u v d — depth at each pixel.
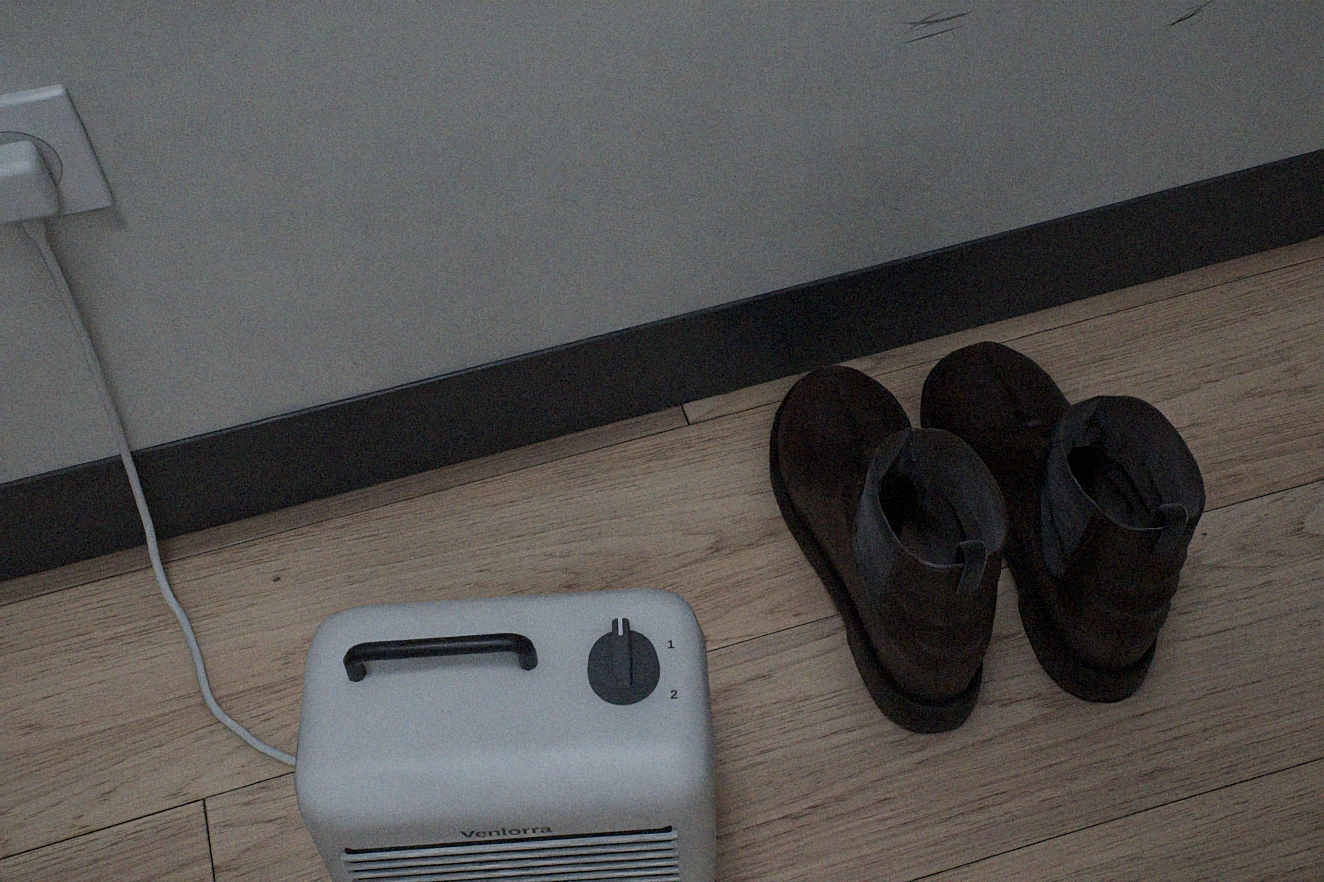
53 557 1.159
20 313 0.987
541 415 1.199
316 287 1.040
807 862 1.017
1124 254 1.261
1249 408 1.221
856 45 1.020
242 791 1.059
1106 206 1.213
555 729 0.830
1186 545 0.961
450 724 0.834
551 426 1.212
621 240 1.089
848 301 1.204
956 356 1.203
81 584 1.162
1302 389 1.230
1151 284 1.298
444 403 1.156
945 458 1.004
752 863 1.018
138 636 1.133
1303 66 1.164
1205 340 1.262
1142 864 1.010
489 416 1.182
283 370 1.089
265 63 0.901
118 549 1.173
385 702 0.843
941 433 0.990
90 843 1.043
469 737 0.829
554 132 1.000
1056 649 1.062
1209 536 1.154
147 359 1.045
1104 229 1.229
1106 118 1.142
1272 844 1.016
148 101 0.898
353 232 1.014
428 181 1.000
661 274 1.127
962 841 1.022
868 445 1.130
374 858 0.850
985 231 1.197
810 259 1.162
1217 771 1.046
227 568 1.164
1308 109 1.202
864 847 1.022
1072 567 0.997
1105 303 1.288
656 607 0.875
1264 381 1.236
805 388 1.184
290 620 1.136
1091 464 1.150
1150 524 0.941
